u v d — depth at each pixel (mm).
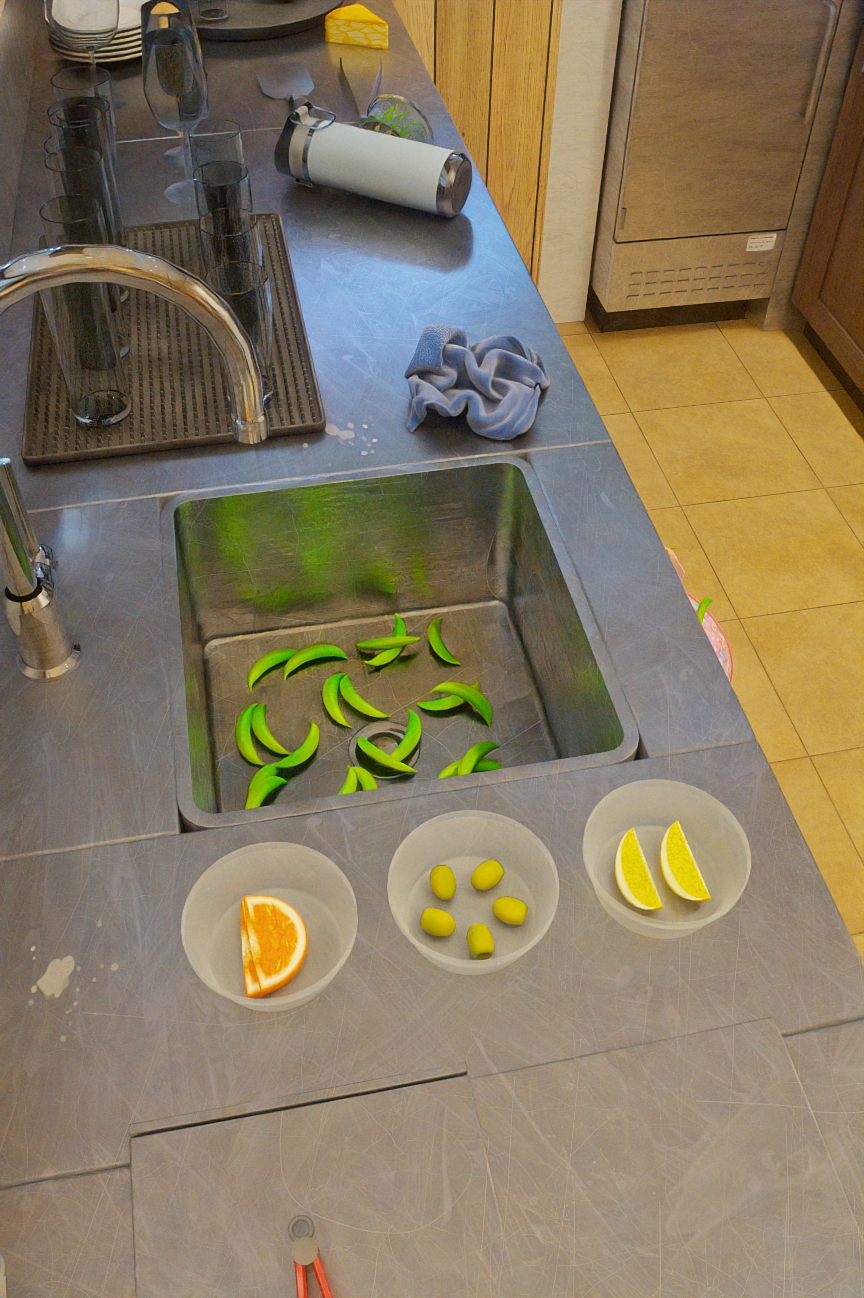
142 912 771
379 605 1216
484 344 1168
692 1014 726
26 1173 654
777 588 2225
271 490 1068
